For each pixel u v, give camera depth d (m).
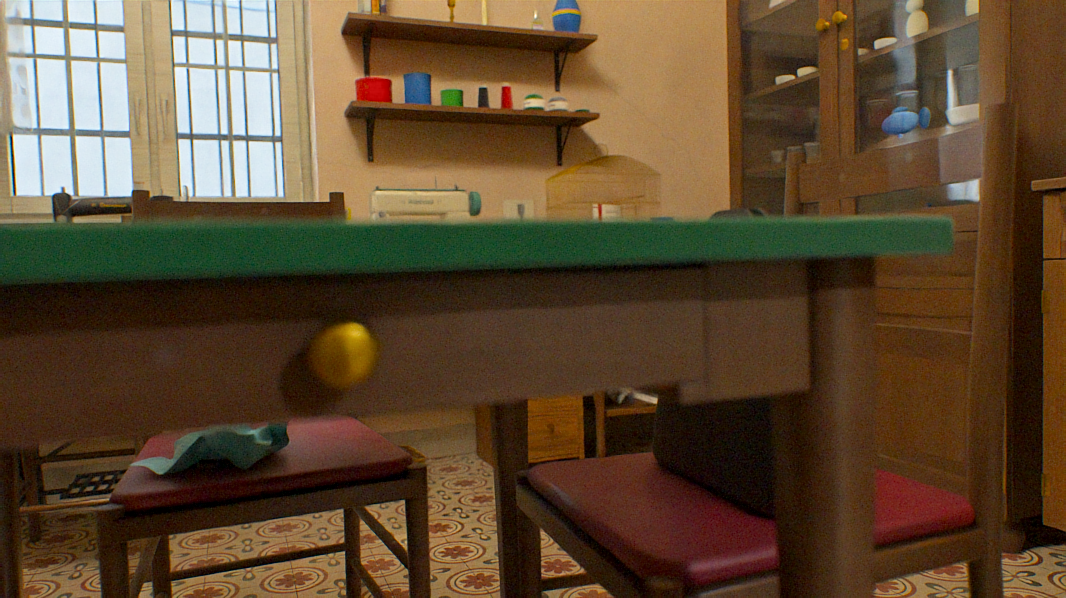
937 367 1.952
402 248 0.371
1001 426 0.795
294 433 1.273
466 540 2.036
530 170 3.064
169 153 2.767
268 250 0.349
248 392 0.384
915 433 2.025
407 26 2.701
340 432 1.269
